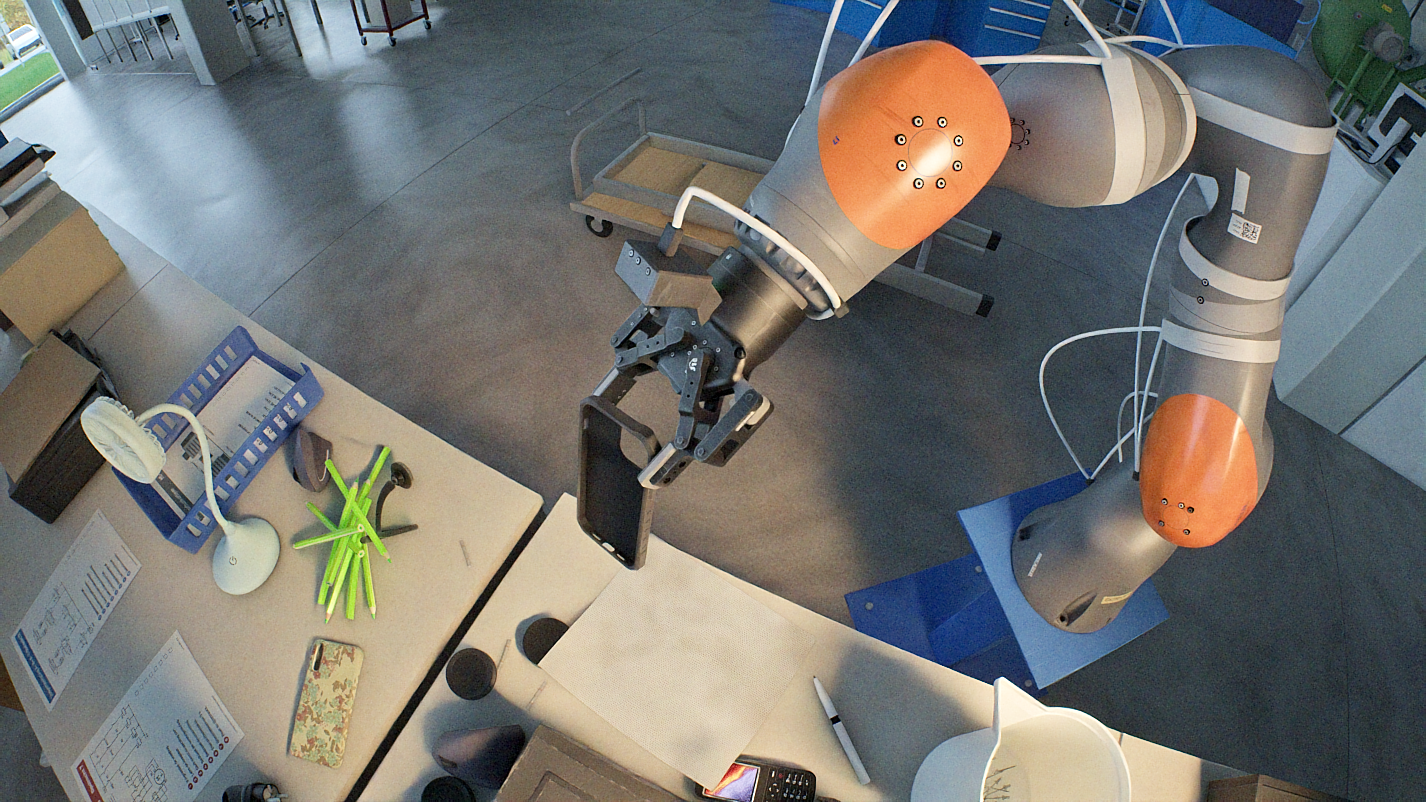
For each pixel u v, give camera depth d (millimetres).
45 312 845
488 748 499
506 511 717
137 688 503
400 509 707
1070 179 368
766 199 355
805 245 345
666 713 580
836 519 1551
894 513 1566
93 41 6074
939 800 455
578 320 1956
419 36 4010
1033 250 2355
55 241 818
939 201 337
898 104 308
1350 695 1135
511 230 2260
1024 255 2325
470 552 680
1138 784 513
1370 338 1464
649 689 595
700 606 656
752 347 379
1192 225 496
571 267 2122
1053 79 339
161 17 6454
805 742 566
